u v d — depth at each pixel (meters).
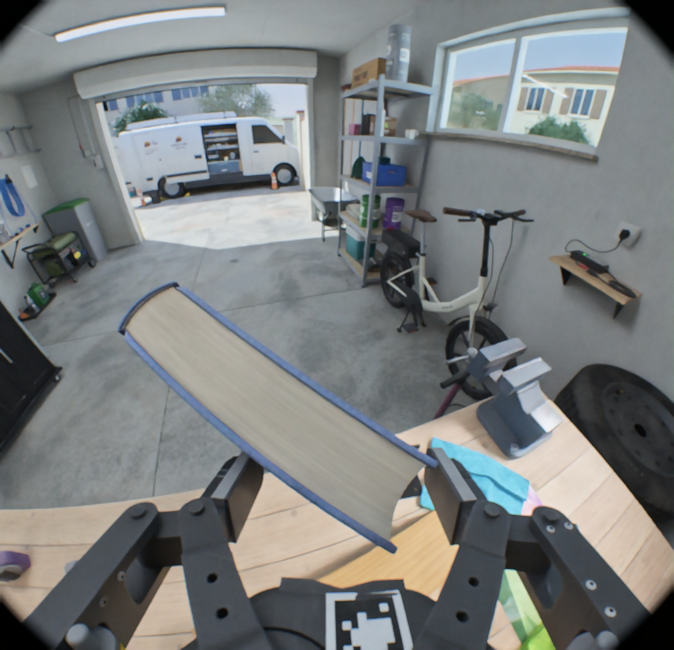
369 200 2.032
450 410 1.472
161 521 0.065
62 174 2.610
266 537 0.323
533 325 1.343
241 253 3.228
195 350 0.108
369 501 0.086
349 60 2.665
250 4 1.401
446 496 0.082
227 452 1.244
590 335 1.021
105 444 1.193
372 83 1.540
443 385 0.882
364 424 0.100
